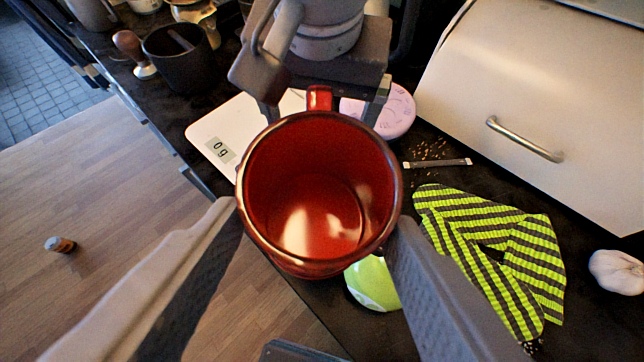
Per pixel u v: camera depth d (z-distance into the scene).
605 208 0.308
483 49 0.338
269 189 0.173
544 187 0.344
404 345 0.278
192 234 0.084
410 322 0.088
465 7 0.346
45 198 1.394
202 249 0.079
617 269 0.280
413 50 0.490
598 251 0.307
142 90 0.501
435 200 0.363
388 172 0.121
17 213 1.351
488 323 0.065
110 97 1.802
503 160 0.364
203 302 0.081
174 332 0.063
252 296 1.121
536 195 0.368
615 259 0.286
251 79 0.124
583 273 0.313
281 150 0.143
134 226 1.300
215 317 1.082
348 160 0.163
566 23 0.313
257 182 0.134
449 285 0.076
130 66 0.541
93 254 1.231
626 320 0.287
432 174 0.390
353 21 0.157
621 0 0.318
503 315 0.285
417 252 0.092
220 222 0.094
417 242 0.098
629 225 0.300
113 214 1.337
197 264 0.074
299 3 0.134
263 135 0.119
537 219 0.330
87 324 0.052
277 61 0.121
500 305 0.290
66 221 1.322
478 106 0.353
